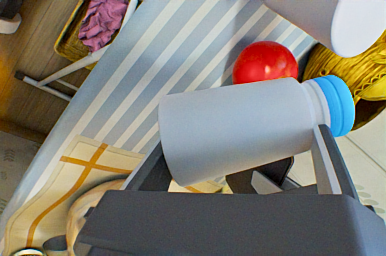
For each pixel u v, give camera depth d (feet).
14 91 3.094
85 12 2.848
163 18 0.603
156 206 0.265
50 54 3.007
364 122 0.900
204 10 0.633
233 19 0.687
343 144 1.408
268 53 0.645
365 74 0.676
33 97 3.276
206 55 0.733
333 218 0.193
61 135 0.706
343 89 0.386
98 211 0.283
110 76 0.649
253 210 0.226
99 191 0.842
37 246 1.029
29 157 3.219
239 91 0.415
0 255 0.966
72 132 0.715
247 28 0.728
